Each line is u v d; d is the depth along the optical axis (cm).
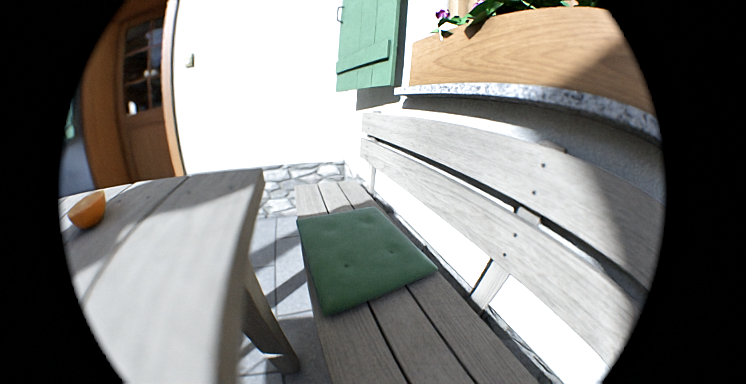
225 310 8.5
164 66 66.1
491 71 27.5
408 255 49.2
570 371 13.3
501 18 21.4
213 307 7.9
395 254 49.8
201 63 79.0
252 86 100.2
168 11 49.0
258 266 95.9
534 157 23.9
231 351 7.3
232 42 82.0
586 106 13.3
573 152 19.8
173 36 60.9
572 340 16.0
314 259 45.8
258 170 29.5
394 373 24.2
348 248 50.4
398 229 61.8
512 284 32.1
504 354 24.3
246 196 20.7
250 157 119.0
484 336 29.1
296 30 94.4
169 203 16.8
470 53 30.6
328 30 101.5
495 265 34.4
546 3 14.1
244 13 75.8
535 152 23.6
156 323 5.4
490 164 32.7
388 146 81.5
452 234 50.6
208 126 98.1
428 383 22.0
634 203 8.6
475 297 39.2
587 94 12.6
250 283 28.6
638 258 7.0
